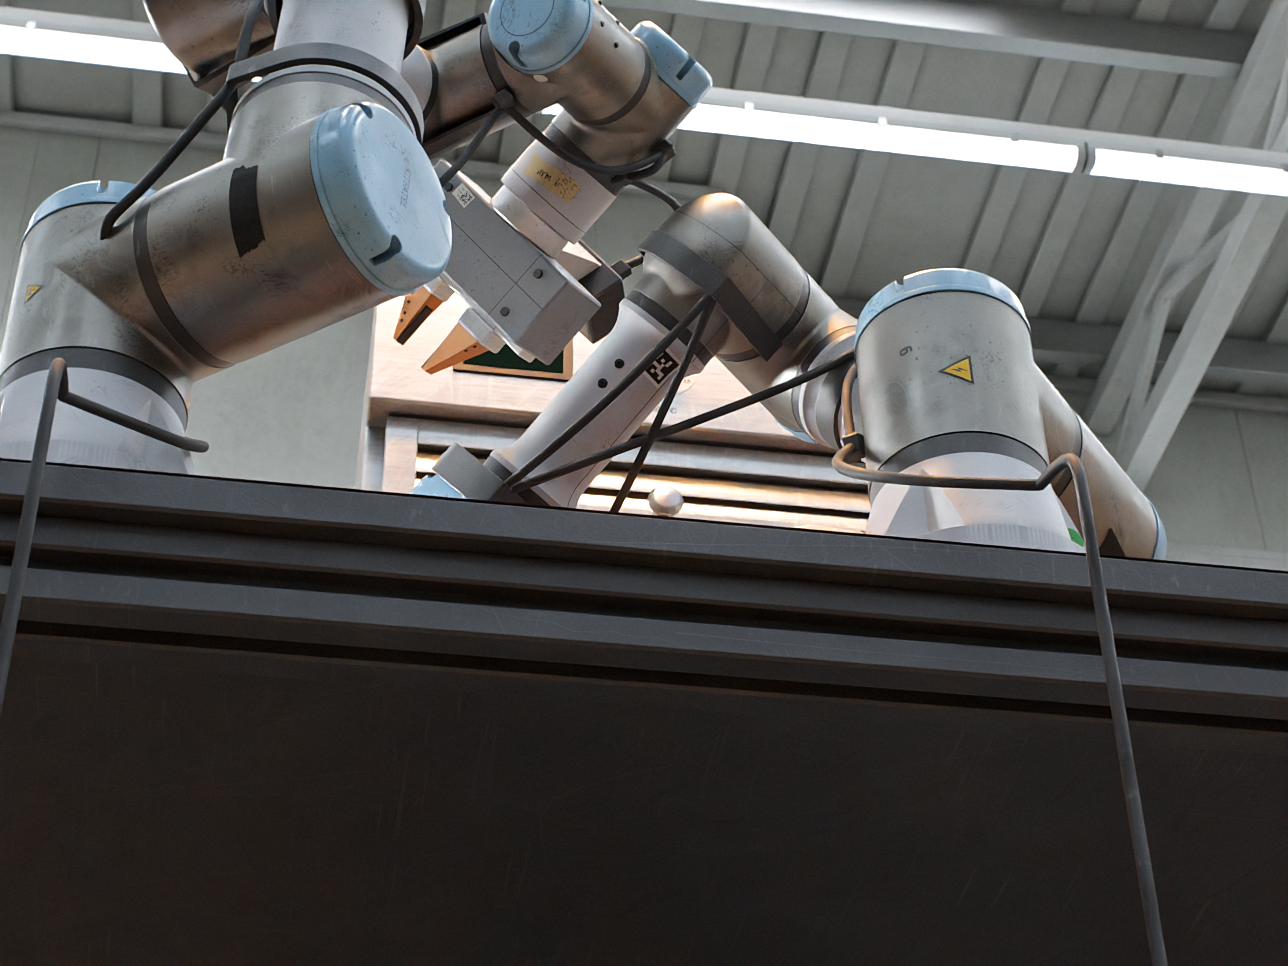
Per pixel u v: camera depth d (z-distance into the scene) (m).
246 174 1.106
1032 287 9.037
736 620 1.061
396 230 1.095
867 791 1.207
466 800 1.206
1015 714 1.077
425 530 1.038
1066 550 1.114
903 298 1.231
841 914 1.303
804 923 1.310
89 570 1.021
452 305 2.463
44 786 1.189
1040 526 1.116
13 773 1.179
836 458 1.168
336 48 1.156
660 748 1.173
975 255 8.899
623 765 1.184
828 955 1.339
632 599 1.049
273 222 1.093
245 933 1.307
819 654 1.044
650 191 1.563
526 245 1.535
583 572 1.051
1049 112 8.359
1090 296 9.081
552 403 1.427
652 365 1.415
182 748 1.165
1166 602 1.087
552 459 1.410
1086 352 9.099
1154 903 0.897
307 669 1.038
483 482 1.385
